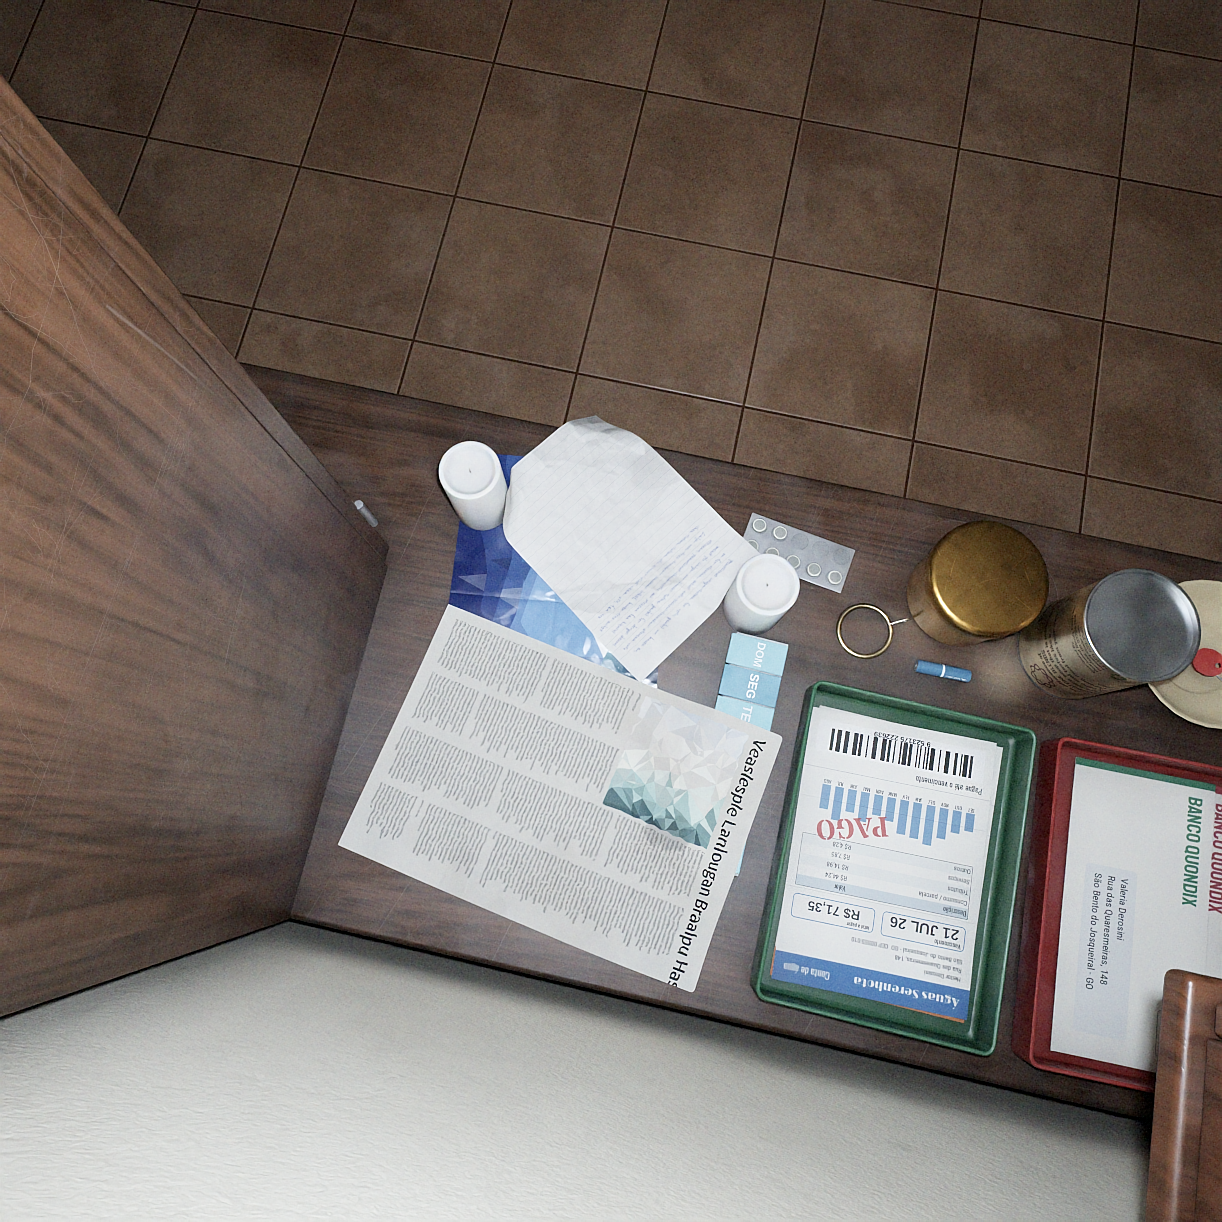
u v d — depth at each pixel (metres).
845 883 0.707
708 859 0.693
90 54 1.892
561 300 1.765
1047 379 1.725
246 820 0.581
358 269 1.781
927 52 1.885
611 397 1.720
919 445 1.697
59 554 0.346
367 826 0.722
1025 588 0.691
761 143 1.839
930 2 1.912
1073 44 1.888
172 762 0.469
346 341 1.747
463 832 0.721
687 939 0.703
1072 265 1.777
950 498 1.674
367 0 1.918
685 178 1.822
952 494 1.676
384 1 1.918
